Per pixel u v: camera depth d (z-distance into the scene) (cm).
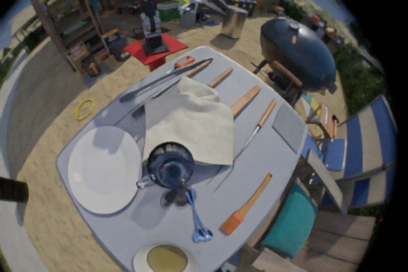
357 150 35.9
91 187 30.6
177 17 189.6
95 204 28.4
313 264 29.5
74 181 30.0
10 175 92.7
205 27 178.6
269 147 34.9
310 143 76.6
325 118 69.8
